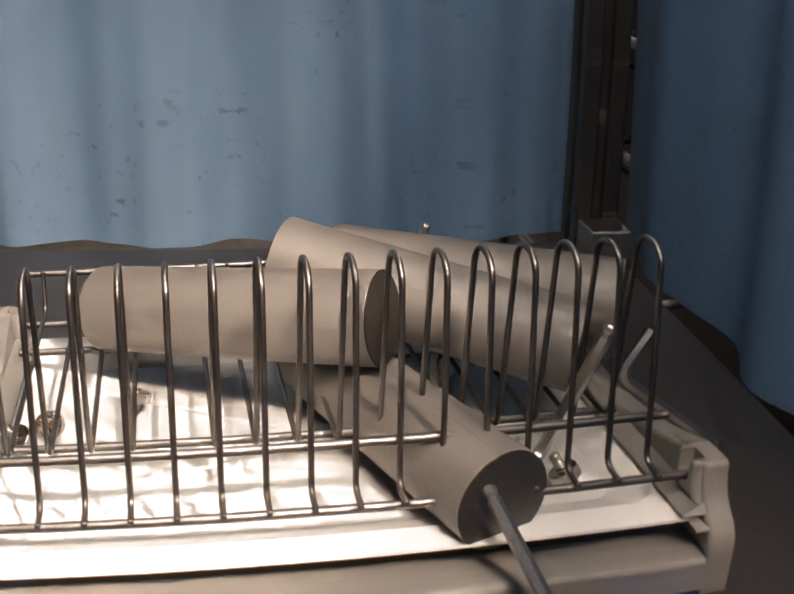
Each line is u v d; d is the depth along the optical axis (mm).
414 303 509
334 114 883
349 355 472
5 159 895
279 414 543
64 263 872
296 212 898
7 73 875
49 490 473
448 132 873
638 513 421
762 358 584
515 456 405
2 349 576
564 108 880
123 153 892
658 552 417
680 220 734
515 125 884
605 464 429
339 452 502
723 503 413
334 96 879
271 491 469
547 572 410
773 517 465
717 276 687
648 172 804
